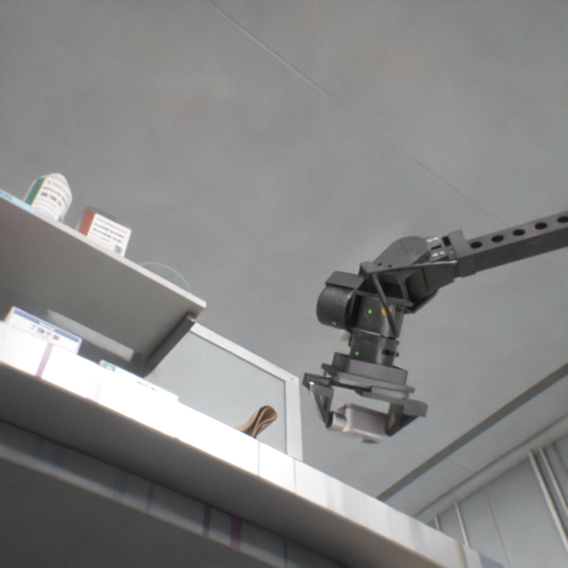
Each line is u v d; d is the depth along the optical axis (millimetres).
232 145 2597
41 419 536
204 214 2782
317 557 648
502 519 3601
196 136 2574
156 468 575
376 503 663
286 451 1765
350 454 3721
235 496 599
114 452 561
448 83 2463
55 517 612
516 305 3089
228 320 3132
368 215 2792
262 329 3167
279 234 2844
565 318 3137
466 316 3127
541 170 2679
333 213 2784
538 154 2638
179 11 2307
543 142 2608
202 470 577
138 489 570
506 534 3541
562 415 3529
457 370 3337
